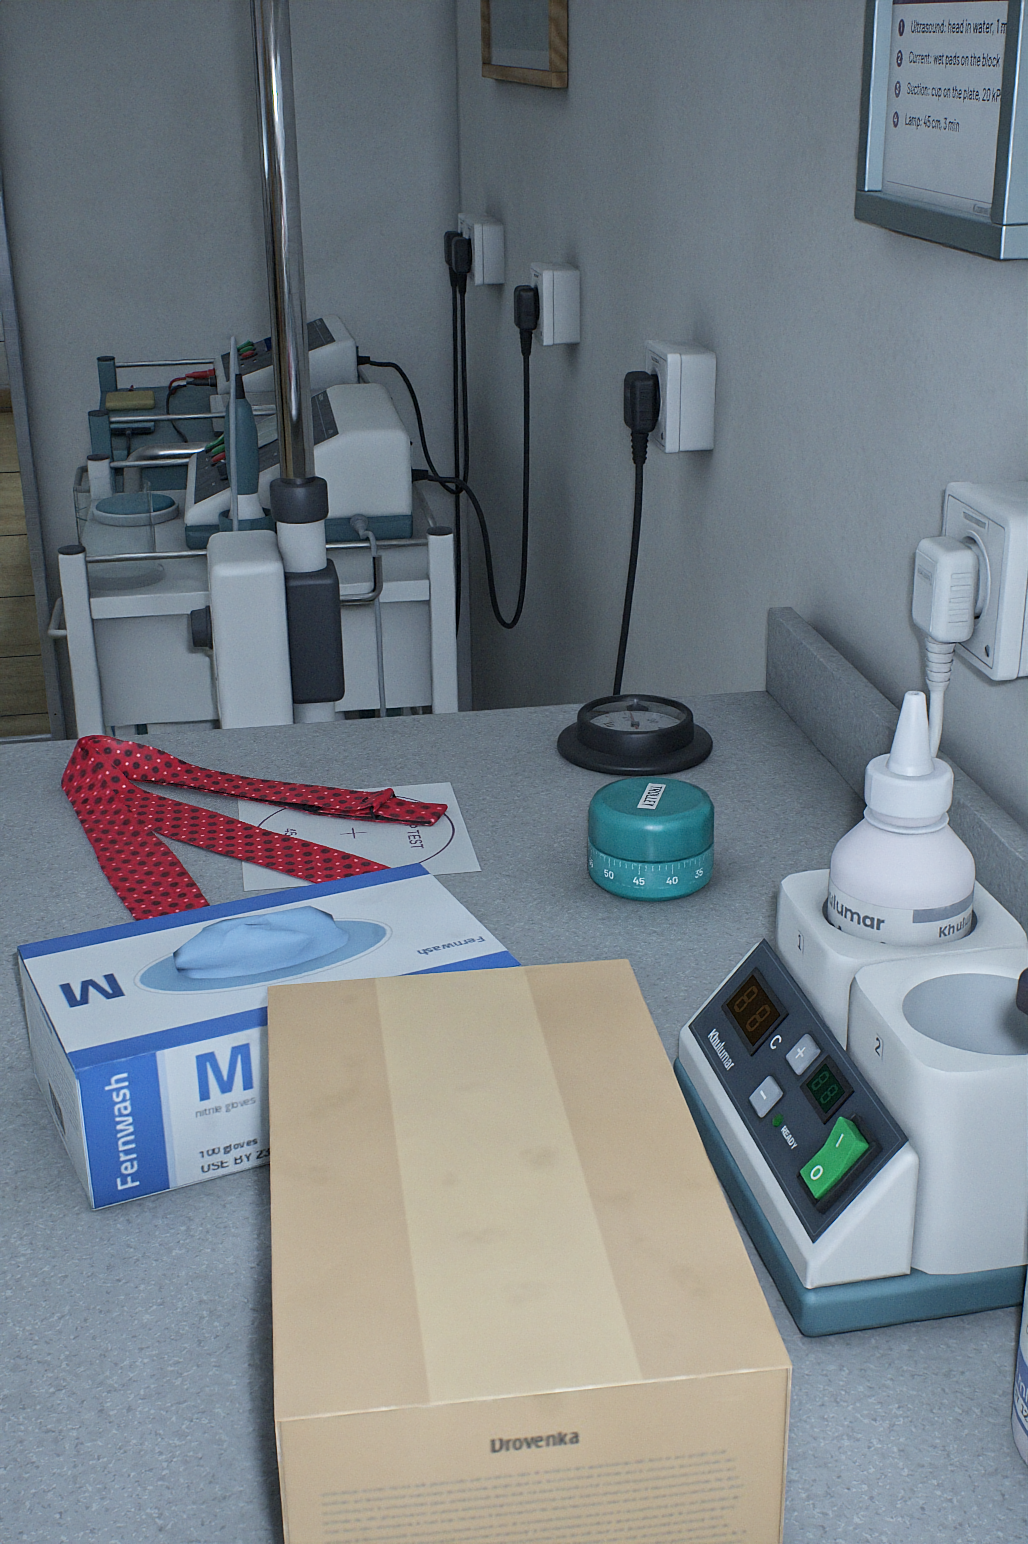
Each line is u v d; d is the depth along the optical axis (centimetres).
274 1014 62.3
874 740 106.3
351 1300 48.3
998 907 72.6
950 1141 62.1
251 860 102.0
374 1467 45.2
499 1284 48.8
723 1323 47.2
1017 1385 58.9
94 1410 61.8
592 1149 54.6
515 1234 50.8
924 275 101.6
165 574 185.5
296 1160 54.3
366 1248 50.3
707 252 145.0
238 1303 66.9
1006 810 96.2
